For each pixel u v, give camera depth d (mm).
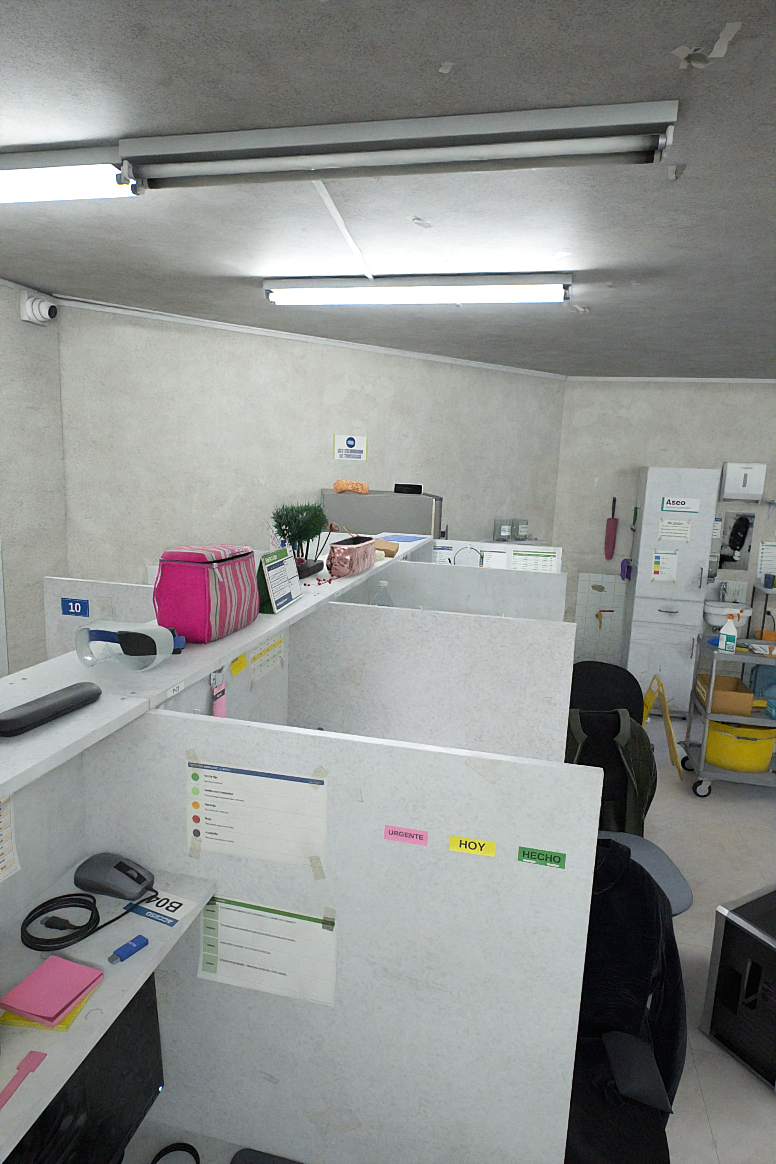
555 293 2535
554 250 2255
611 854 1598
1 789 718
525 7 1072
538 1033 919
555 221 1991
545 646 1675
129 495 3617
